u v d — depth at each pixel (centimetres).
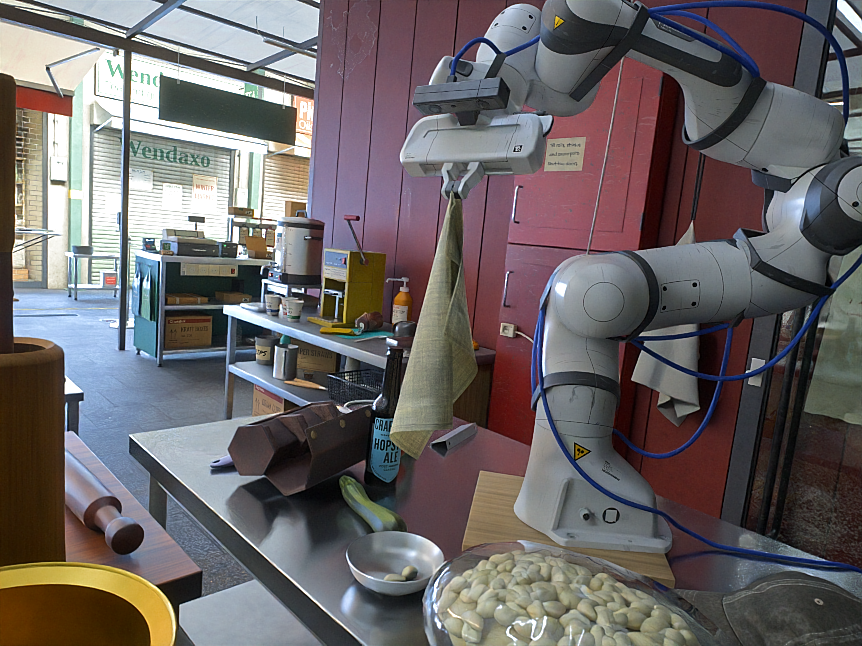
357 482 99.1
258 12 452.8
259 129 569.4
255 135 567.7
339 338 263.6
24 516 57.7
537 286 238.1
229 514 84.4
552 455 84.8
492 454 118.3
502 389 252.9
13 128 55.8
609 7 74.1
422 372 76.0
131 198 939.5
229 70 559.1
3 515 56.4
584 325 75.1
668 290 77.8
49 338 556.9
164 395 414.9
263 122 571.0
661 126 203.7
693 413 208.3
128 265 637.5
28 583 36.6
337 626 63.4
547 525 83.9
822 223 73.6
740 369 196.7
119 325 532.3
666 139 207.4
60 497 61.6
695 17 80.8
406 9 308.5
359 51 337.7
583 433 83.1
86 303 778.0
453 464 111.1
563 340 88.1
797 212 78.0
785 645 57.2
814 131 77.0
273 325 292.1
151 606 35.2
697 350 191.7
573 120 224.0
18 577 36.7
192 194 1001.1
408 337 266.1
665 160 209.4
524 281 242.7
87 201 894.0
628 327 75.8
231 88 1001.7
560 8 74.5
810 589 60.5
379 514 81.3
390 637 61.7
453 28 284.9
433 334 76.3
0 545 56.7
